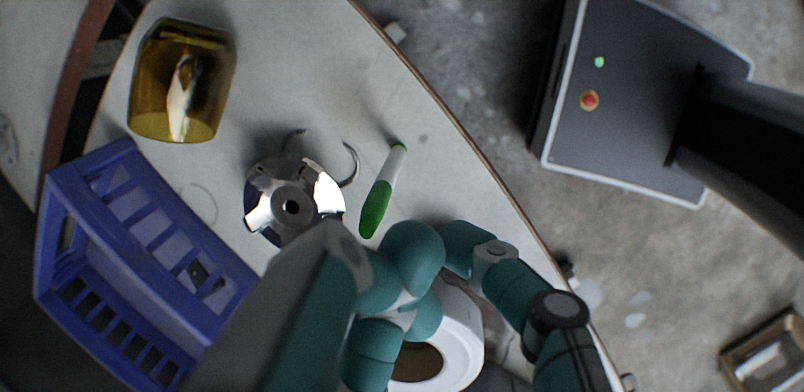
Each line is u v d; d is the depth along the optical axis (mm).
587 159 750
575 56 611
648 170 744
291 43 211
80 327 308
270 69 223
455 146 255
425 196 282
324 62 220
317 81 229
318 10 196
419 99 235
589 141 723
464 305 319
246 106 240
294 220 261
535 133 819
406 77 226
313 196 241
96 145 255
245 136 256
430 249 95
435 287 314
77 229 271
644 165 738
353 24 203
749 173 454
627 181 770
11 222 288
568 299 88
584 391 63
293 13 197
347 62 220
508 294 98
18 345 251
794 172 344
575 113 688
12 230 287
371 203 157
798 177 336
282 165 232
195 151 264
